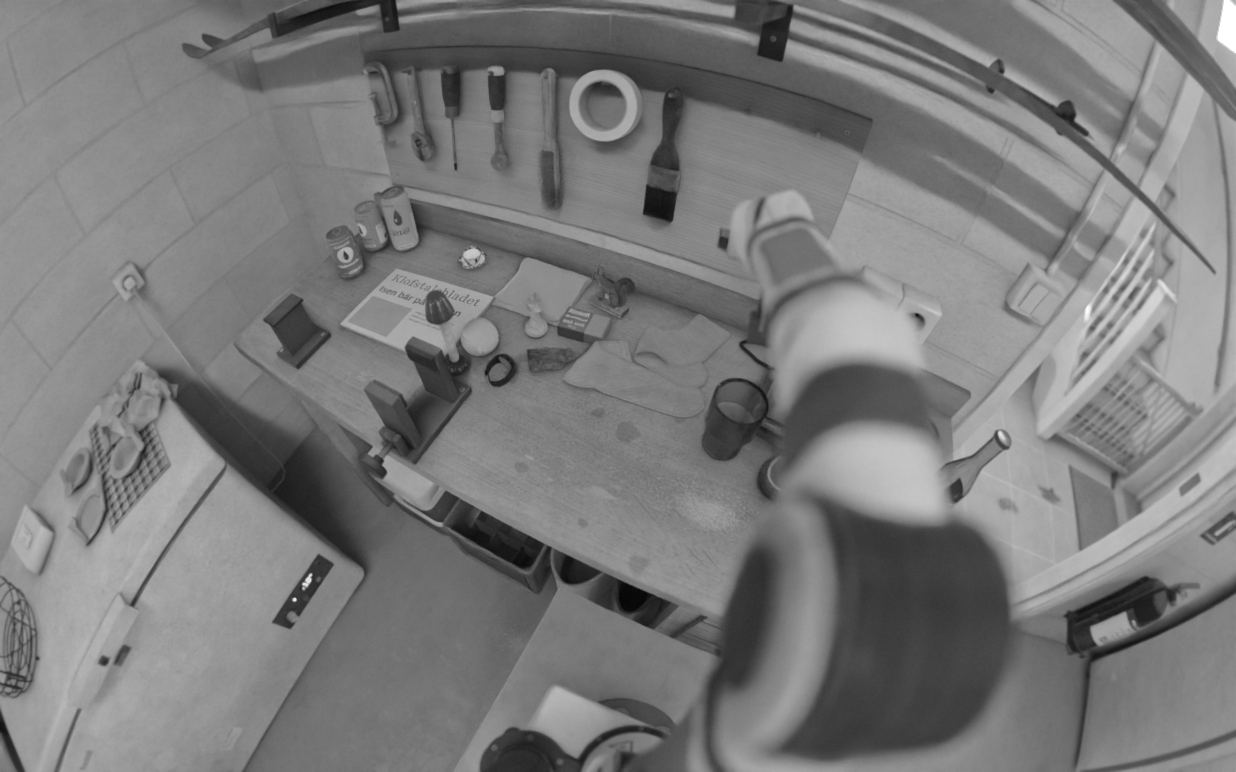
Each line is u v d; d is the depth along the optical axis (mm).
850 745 66
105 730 364
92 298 661
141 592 521
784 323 158
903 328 125
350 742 981
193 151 802
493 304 863
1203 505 393
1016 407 1860
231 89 815
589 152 717
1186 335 1077
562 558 1331
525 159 782
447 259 958
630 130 616
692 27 500
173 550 598
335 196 1138
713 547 585
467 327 739
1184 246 1061
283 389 1462
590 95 634
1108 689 739
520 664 558
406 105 784
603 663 564
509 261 953
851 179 548
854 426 107
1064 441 1716
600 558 573
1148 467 1295
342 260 866
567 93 646
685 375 766
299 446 1621
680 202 715
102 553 491
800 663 71
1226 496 310
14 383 460
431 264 946
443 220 991
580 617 605
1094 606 826
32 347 504
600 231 836
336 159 1015
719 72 536
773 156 583
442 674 1161
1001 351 597
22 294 443
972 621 65
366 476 1319
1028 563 1320
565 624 598
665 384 753
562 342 808
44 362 549
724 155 619
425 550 1408
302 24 481
